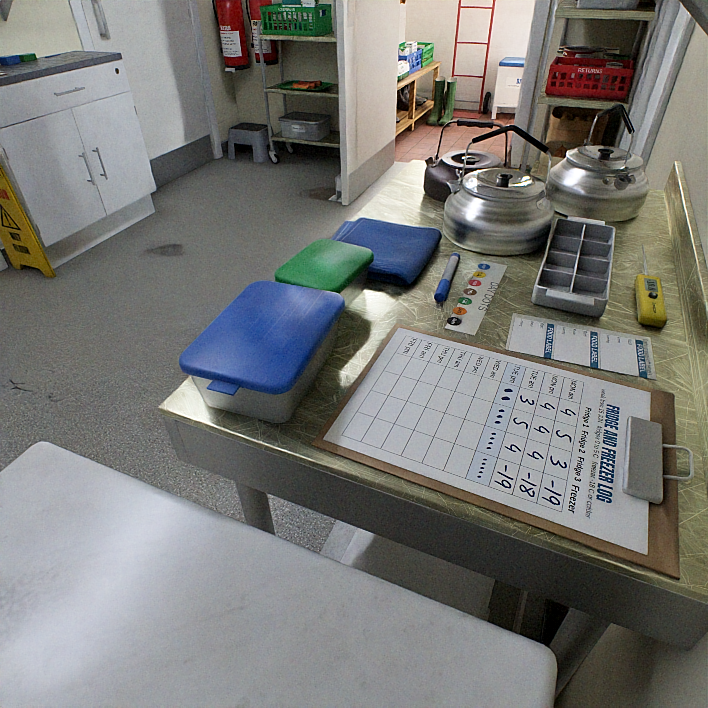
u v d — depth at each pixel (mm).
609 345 615
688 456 481
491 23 4519
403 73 4124
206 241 2874
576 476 460
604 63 2435
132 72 3112
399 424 515
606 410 525
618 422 512
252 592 425
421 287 731
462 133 4500
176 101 3504
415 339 627
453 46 4912
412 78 4230
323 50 3589
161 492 508
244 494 653
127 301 2386
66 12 2639
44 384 1929
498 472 465
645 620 426
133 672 378
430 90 5234
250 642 394
